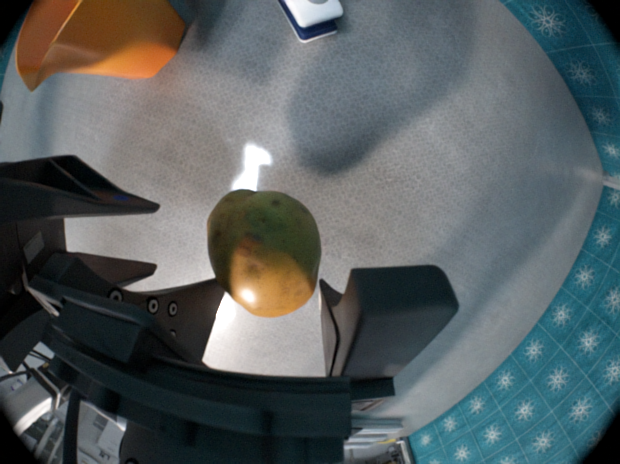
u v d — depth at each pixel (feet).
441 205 0.753
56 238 0.282
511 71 0.551
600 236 0.719
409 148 0.682
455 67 0.572
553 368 0.765
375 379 0.206
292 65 0.583
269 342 0.958
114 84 0.540
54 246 0.275
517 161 0.690
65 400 0.533
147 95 0.578
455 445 1.111
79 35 0.172
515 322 1.053
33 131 0.520
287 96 0.619
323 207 0.745
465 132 0.658
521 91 0.578
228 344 0.964
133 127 0.613
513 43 0.496
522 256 0.860
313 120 0.648
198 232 0.762
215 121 0.634
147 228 0.749
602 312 0.549
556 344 0.839
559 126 0.613
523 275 0.907
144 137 0.631
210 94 0.602
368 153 0.687
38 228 0.217
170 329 0.284
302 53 0.569
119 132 0.612
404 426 1.494
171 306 0.292
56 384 0.528
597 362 0.426
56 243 0.283
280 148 0.675
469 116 0.636
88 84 0.515
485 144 0.671
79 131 0.582
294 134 0.661
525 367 1.005
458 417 1.298
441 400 1.339
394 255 0.817
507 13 0.435
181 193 0.710
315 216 0.755
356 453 7.561
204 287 0.403
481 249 0.828
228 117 0.633
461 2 0.457
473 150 0.680
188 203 0.724
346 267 0.826
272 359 1.004
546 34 0.371
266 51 0.562
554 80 0.526
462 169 0.706
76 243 0.761
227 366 1.031
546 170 0.699
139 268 0.384
